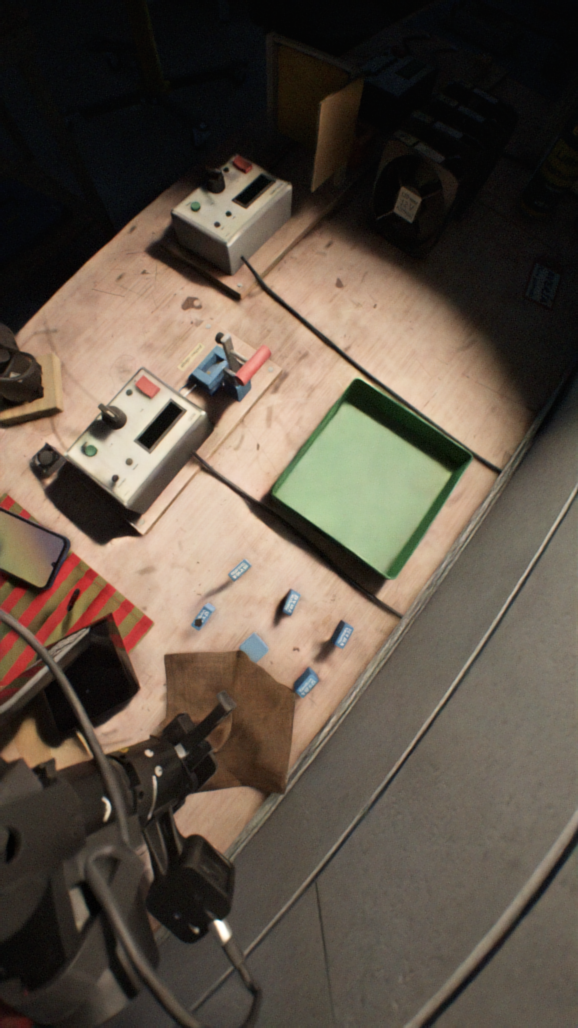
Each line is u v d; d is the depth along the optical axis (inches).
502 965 4.29
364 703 14.11
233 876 7.63
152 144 56.57
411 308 17.53
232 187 15.80
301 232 17.69
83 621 15.36
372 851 8.24
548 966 3.82
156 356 17.16
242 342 16.74
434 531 15.93
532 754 6.50
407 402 16.53
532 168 18.94
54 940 4.45
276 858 11.48
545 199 17.11
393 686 13.08
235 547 15.84
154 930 13.52
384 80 17.09
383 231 17.88
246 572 15.69
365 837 8.80
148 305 17.57
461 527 15.95
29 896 4.22
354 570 15.69
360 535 15.76
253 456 16.42
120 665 13.43
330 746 14.02
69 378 17.02
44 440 16.57
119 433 14.04
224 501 16.13
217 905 6.95
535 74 20.67
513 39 19.60
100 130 57.34
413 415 15.29
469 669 10.11
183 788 9.12
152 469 13.82
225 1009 7.83
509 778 6.58
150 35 46.01
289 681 15.04
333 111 13.13
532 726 6.94
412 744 9.95
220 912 6.94
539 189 16.88
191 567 15.72
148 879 12.89
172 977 10.83
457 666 10.58
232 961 6.45
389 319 17.44
